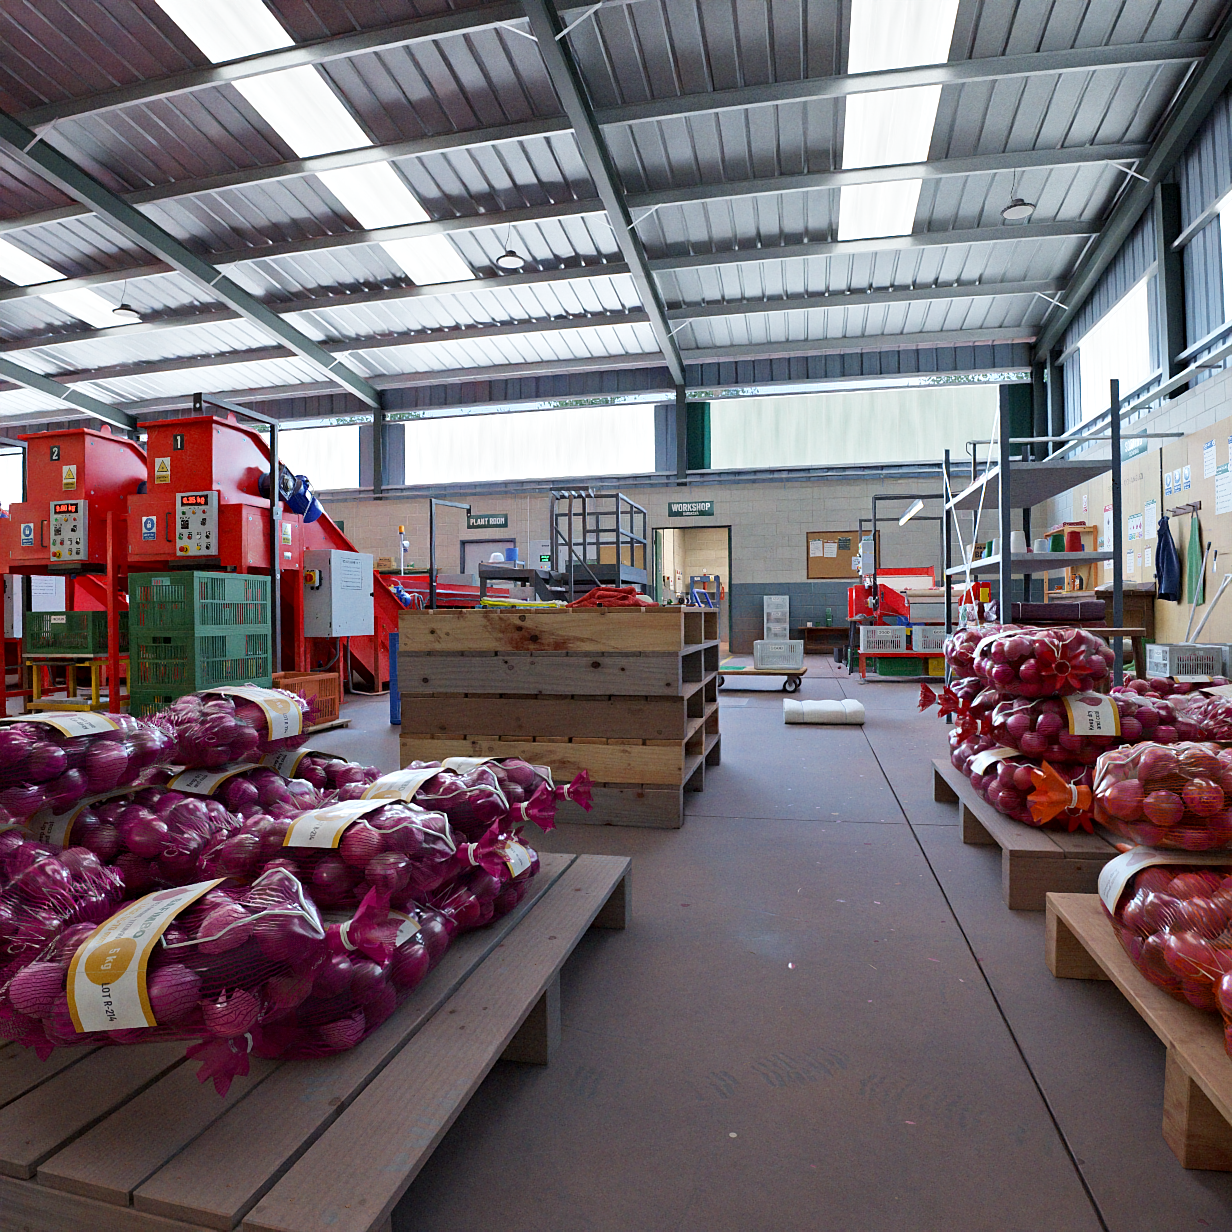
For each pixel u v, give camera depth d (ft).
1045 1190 3.057
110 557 17.598
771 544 45.457
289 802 4.793
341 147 28.602
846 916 6.066
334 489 51.603
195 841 3.998
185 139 28.012
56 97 25.700
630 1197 3.103
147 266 36.476
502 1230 2.926
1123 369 32.449
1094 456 34.993
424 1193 3.124
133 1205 2.469
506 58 24.462
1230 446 23.297
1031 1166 3.203
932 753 13.000
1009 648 6.630
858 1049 4.176
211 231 33.954
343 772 5.654
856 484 44.381
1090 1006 4.540
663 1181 3.194
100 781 4.006
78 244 34.608
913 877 6.929
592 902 5.125
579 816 8.907
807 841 8.105
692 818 9.094
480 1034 3.488
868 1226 2.912
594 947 5.565
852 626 32.816
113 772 4.053
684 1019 4.540
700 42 23.750
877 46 23.620
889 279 37.094
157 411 55.123
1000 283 36.995
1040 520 42.281
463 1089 3.067
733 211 32.246
